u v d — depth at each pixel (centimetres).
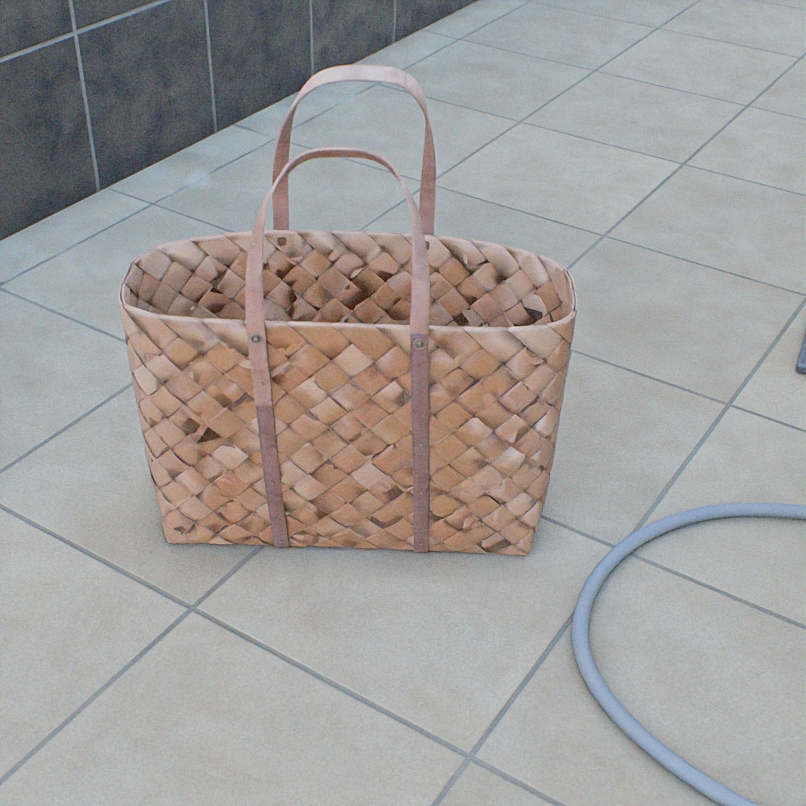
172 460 120.0
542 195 199.4
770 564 127.8
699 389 154.2
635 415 149.2
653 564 127.4
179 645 116.6
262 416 114.8
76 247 181.4
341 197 197.2
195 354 111.2
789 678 114.9
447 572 125.7
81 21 181.0
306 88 110.0
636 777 105.3
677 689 113.5
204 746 107.0
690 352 161.2
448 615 120.6
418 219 103.9
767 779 105.4
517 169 207.5
